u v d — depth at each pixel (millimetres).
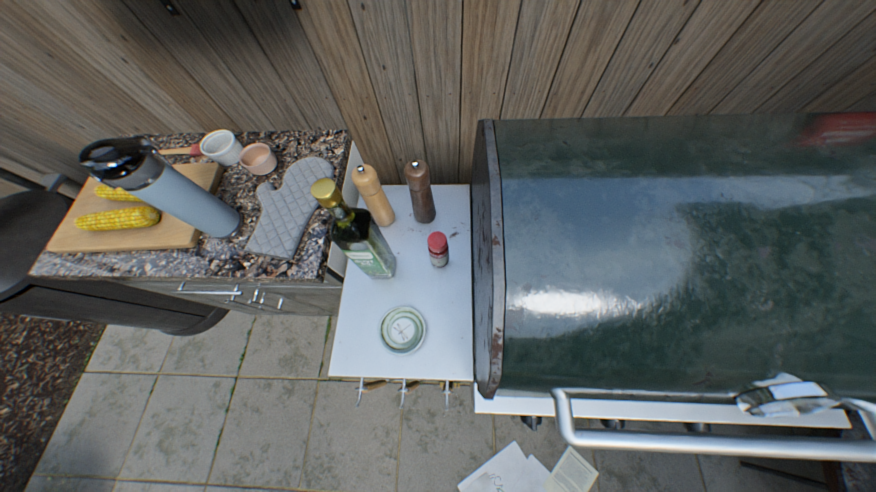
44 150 1131
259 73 797
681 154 326
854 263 268
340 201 342
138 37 716
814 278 266
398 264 592
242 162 672
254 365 1384
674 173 308
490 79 795
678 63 738
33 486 1228
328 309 1132
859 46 688
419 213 590
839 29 655
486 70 771
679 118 368
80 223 609
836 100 826
